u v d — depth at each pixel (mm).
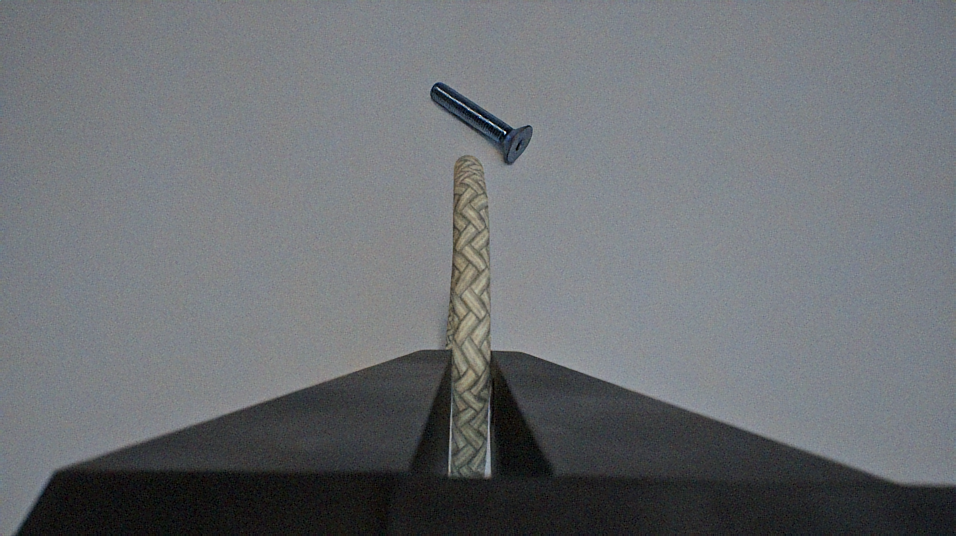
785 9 401
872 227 348
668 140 364
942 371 320
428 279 330
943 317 330
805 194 354
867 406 312
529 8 396
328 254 334
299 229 338
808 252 341
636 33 392
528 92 374
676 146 363
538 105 371
